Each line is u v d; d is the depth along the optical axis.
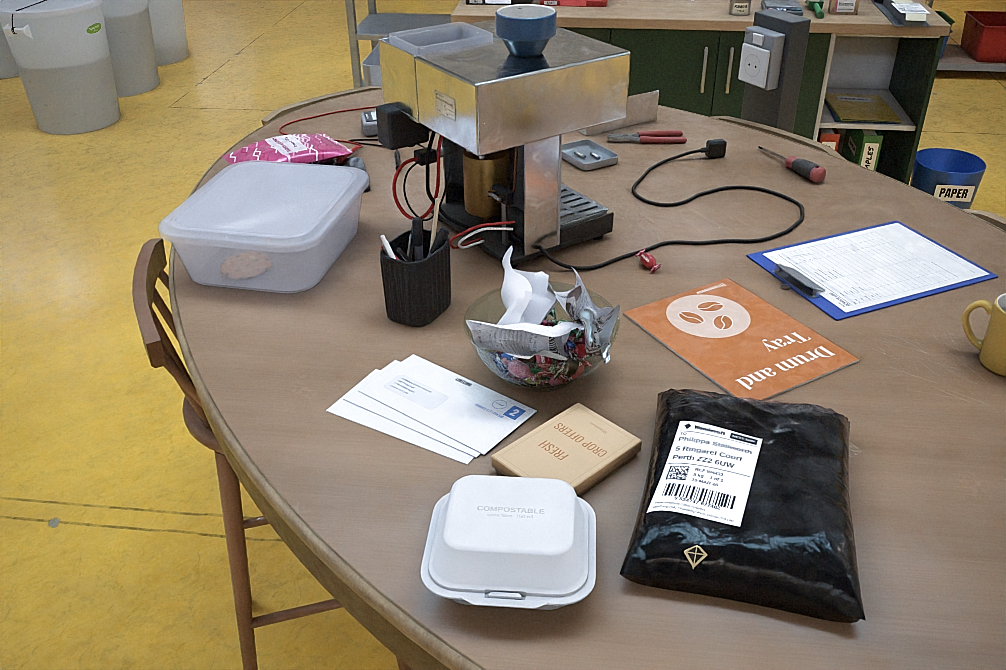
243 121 5.091
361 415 1.196
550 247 1.548
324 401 1.225
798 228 1.648
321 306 1.434
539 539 0.894
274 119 2.239
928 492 1.063
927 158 3.861
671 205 1.729
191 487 2.559
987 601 0.926
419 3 7.415
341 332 1.370
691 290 1.454
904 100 3.642
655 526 0.942
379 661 2.064
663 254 1.569
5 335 3.241
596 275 1.509
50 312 3.371
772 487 0.971
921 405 1.203
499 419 1.182
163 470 2.621
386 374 1.270
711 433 1.043
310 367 1.293
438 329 1.374
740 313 1.394
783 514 0.938
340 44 6.404
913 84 3.542
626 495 1.065
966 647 0.879
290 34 6.649
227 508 1.666
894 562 0.973
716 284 1.469
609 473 1.093
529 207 1.480
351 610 1.017
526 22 1.355
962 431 1.157
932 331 1.354
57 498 2.526
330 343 1.345
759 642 0.888
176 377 1.485
